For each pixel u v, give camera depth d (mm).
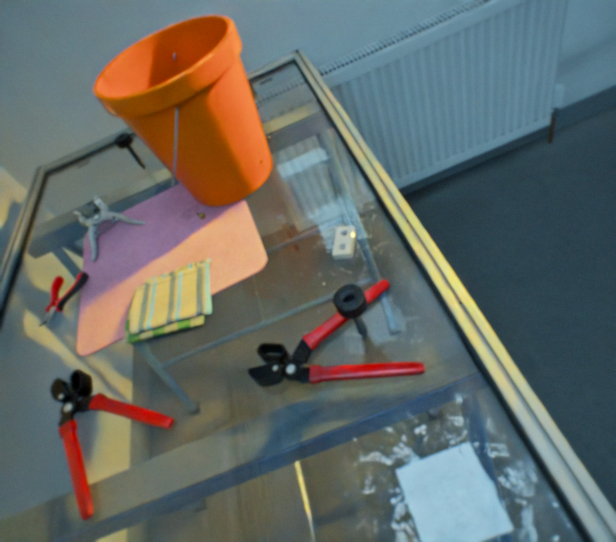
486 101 1499
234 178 805
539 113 1590
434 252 618
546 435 441
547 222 1527
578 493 397
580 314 1288
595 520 382
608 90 1715
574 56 1569
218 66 654
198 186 811
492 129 1587
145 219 920
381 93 1375
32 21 1089
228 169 784
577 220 1494
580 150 1686
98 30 1137
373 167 791
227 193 826
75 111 1265
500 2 1258
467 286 1467
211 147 737
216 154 751
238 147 768
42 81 1189
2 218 1238
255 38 1250
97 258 886
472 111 1508
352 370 539
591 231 1450
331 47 1324
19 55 1133
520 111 1567
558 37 1389
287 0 1201
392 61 1303
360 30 1310
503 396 473
